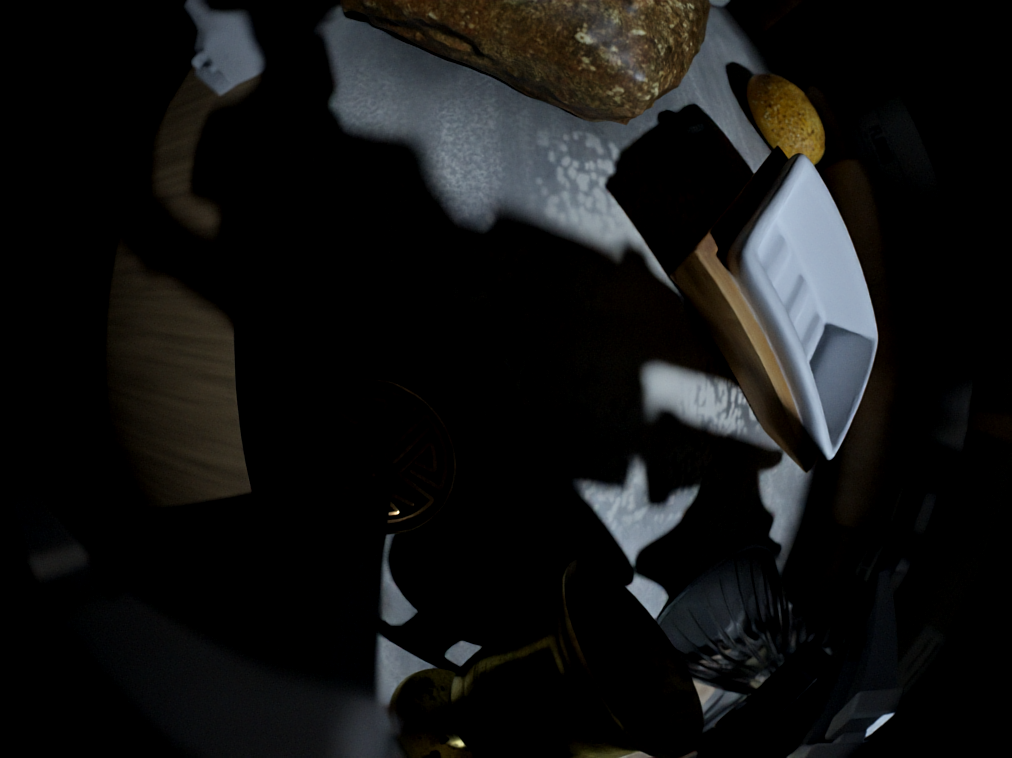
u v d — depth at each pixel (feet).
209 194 0.760
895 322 0.323
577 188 0.380
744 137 0.424
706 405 0.422
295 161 0.324
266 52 0.661
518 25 0.218
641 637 0.344
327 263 0.342
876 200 0.307
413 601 0.376
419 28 0.264
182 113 0.670
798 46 0.365
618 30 0.203
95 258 1.315
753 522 0.463
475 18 0.218
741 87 0.424
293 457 0.345
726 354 0.393
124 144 1.198
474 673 0.261
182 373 0.783
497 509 0.386
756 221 0.245
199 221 0.762
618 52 0.225
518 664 0.238
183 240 0.753
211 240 0.779
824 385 0.349
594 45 0.222
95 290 1.400
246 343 0.329
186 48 1.582
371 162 0.341
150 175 0.673
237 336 0.326
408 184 0.350
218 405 0.816
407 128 0.345
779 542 0.489
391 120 0.340
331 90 0.322
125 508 1.651
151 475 0.752
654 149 0.395
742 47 0.428
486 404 0.377
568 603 0.364
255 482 0.337
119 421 0.708
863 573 0.427
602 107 0.300
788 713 0.551
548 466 0.392
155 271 0.732
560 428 0.392
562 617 0.232
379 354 0.357
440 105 0.348
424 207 0.355
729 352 0.377
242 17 0.417
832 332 0.373
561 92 0.305
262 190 0.319
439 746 0.220
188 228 0.753
